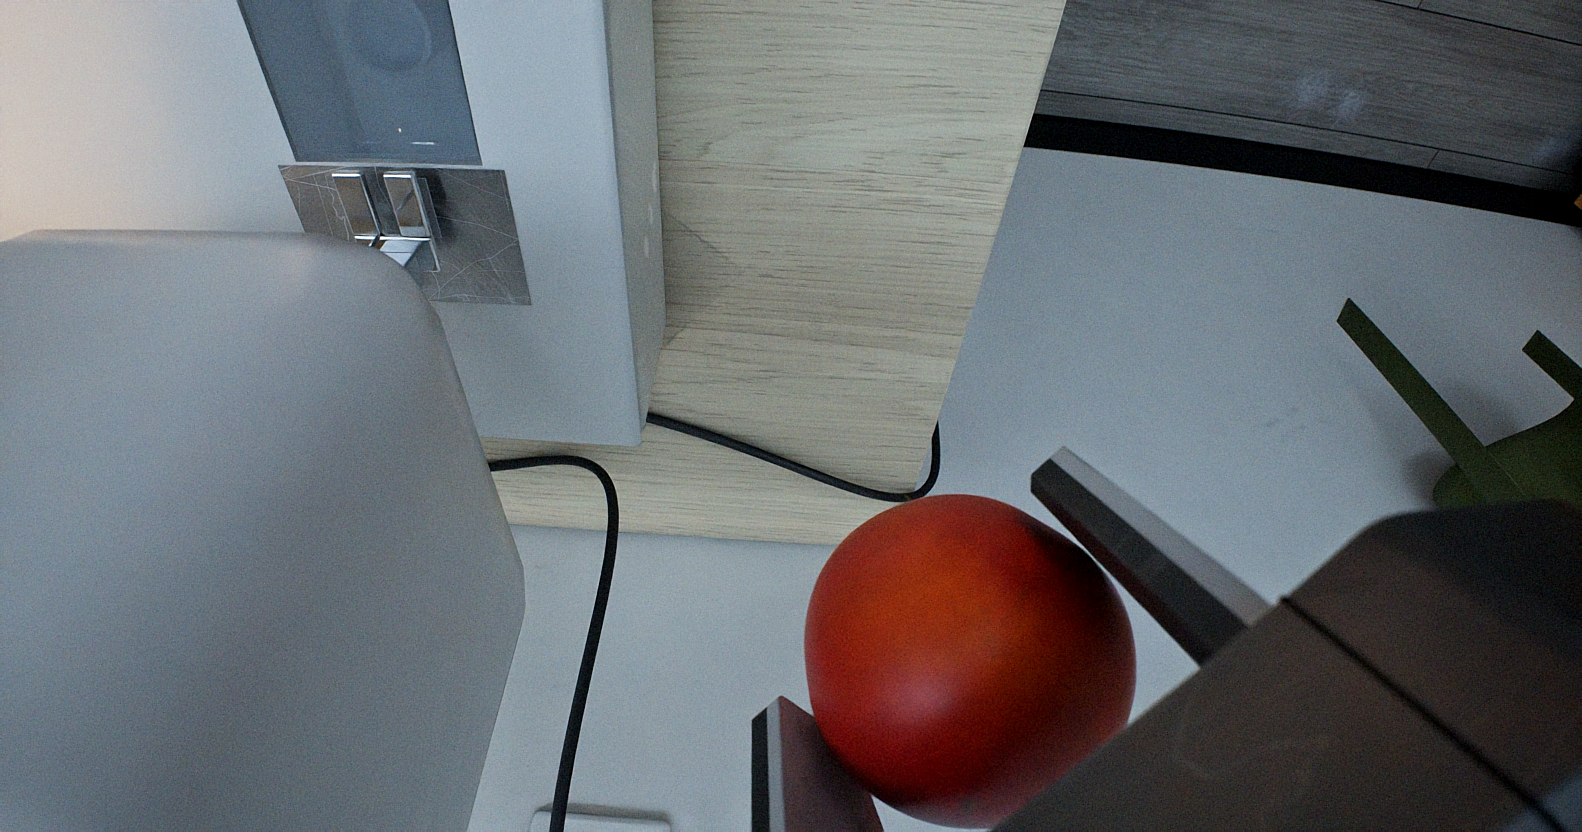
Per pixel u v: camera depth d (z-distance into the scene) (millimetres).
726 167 284
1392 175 959
